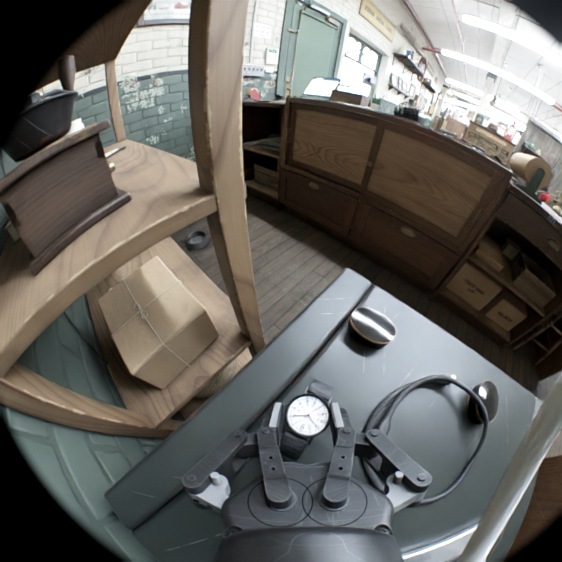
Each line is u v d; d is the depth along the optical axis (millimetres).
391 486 73
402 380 225
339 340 253
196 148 165
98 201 142
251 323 424
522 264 848
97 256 118
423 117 851
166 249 626
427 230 1042
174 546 60
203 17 60
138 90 685
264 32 945
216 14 61
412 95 3810
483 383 202
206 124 136
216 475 72
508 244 1040
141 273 393
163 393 346
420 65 2747
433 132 720
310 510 58
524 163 573
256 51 1068
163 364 323
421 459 159
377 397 209
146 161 273
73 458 77
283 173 1444
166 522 78
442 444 170
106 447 153
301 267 1342
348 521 51
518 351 1081
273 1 700
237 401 188
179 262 597
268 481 69
